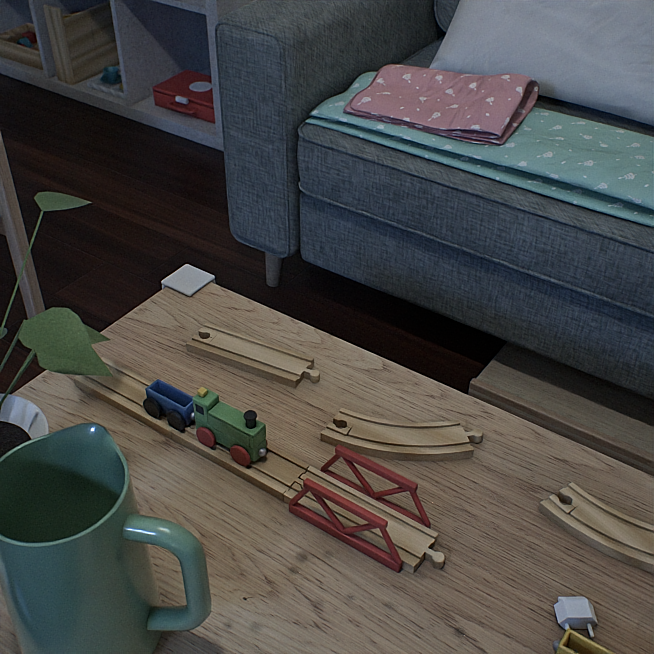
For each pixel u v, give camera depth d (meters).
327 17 1.594
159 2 2.535
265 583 0.800
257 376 1.021
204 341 1.053
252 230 1.798
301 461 0.901
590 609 0.758
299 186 1.677
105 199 2.242
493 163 1.476
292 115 1.606
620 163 1.389
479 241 1.480
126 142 2.490
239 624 0.767
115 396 0.977
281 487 0.877
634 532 0.831
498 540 0.838
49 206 0.778
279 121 1.605
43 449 0.693
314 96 1.639
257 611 0.777
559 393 1.626
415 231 1.550
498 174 1.452
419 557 0.809
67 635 0.668
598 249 1.356
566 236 1.377
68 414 0.972
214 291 1.152
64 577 0.629
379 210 1.575
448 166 1.493
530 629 0.764
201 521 0.855
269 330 1.088
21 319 1.852
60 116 2.621
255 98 1.604
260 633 0.760
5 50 2.848
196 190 2.278
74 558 0.622
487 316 1.584
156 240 2.092
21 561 0.618
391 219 1.571
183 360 1.043
